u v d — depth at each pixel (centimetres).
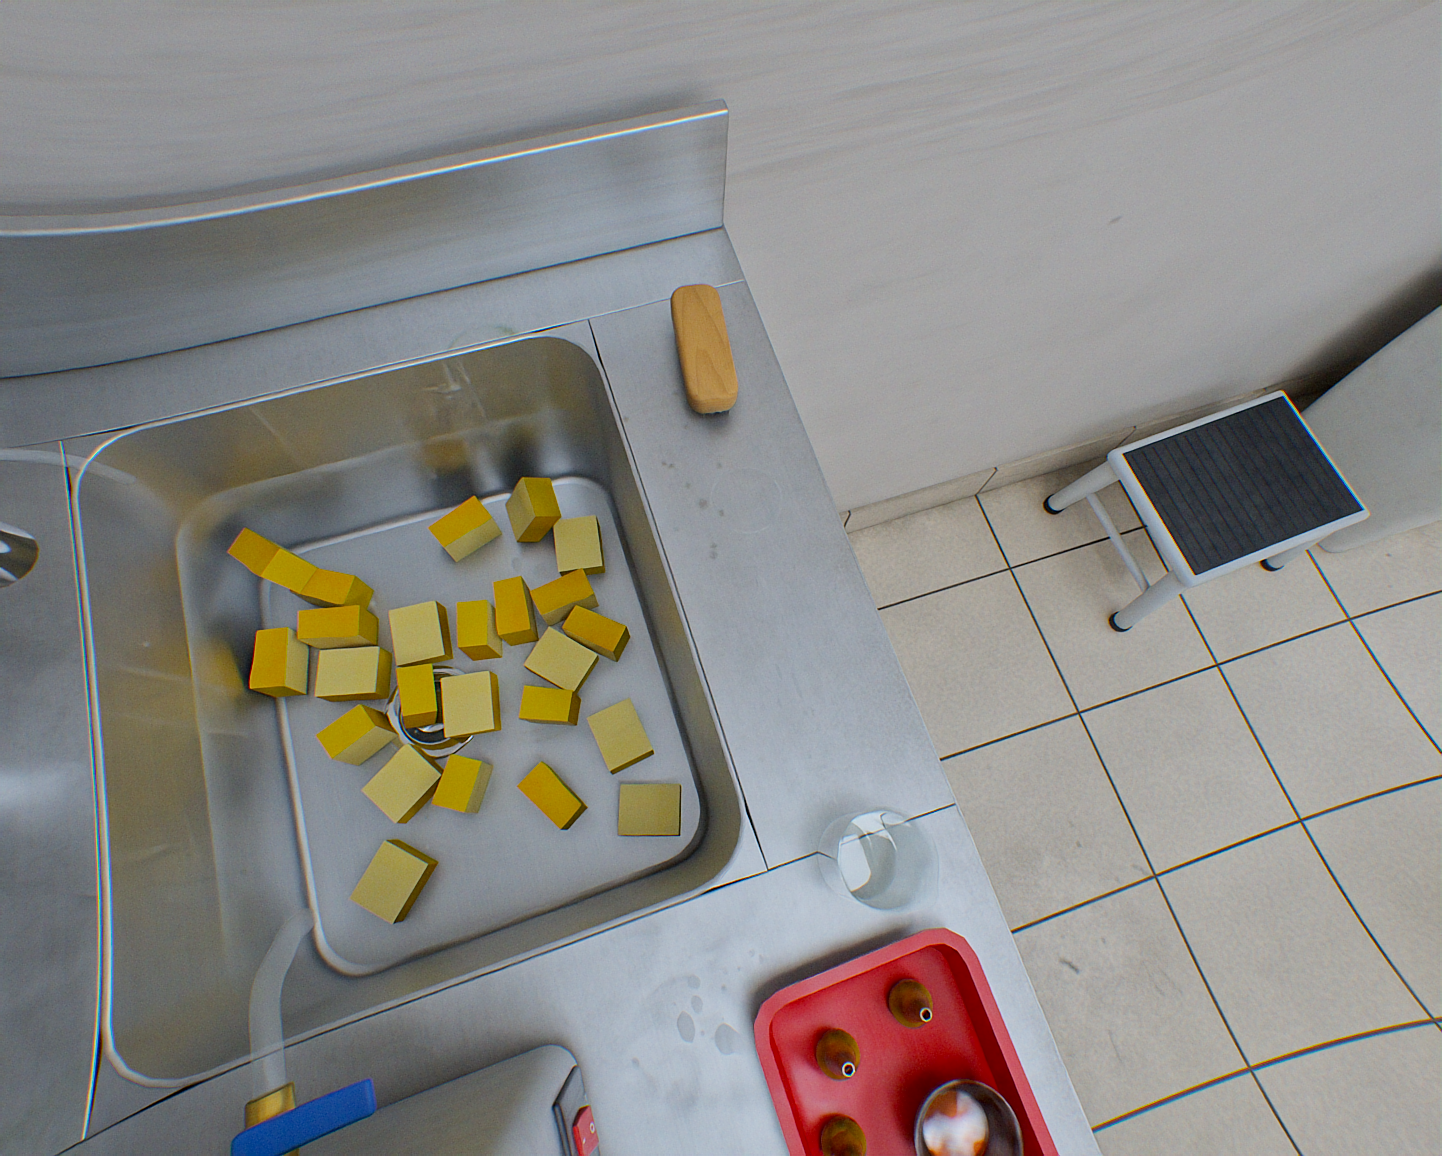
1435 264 123.9
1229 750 140.7
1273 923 131.8
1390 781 140.4
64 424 51.9
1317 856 135.6
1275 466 132.6
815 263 72.6
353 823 63.4
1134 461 131.5
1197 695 143.6
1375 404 134.5
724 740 47.6
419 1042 41.7
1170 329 112.8
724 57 50.4
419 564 70.6
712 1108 41.4
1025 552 151.0
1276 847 135.7
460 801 59.6
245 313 52.8
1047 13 55.6
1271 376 148.0
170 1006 45.1
